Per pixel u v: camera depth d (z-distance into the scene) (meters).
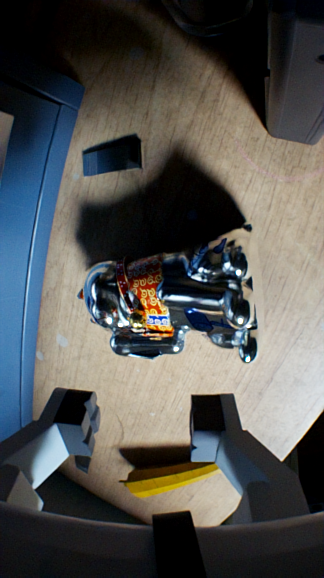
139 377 0.230
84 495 0.325
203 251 0.130
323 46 0.054
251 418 0.199
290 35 0.054
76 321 0.243
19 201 0.184
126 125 0.189
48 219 0.222
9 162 0.161
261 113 0.154
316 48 0.056
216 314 0.130
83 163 0.203
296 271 0.167
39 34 0.194
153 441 0.242
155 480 0.221
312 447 1.059
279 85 0.086
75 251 0.227
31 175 0.185
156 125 0.181
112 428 0.258
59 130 0.190
